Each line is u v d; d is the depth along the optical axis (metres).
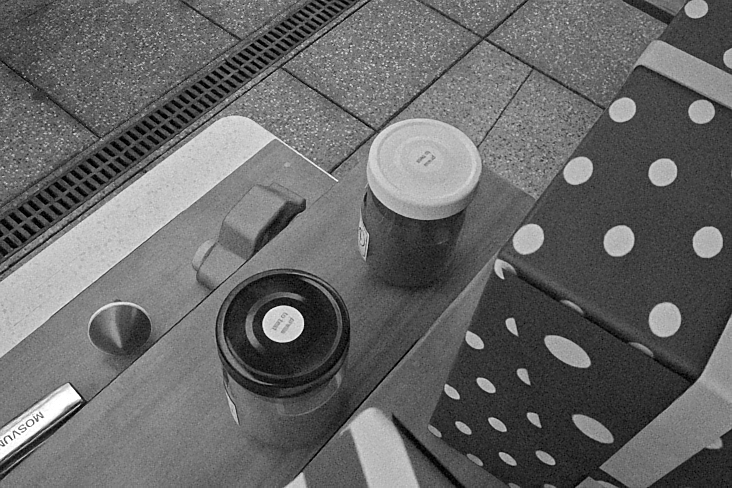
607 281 0.193
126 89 1.968
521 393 0.239
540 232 0.200
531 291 0.196
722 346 0.183
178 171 0.909
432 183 0.442
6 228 1.711
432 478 0.112
